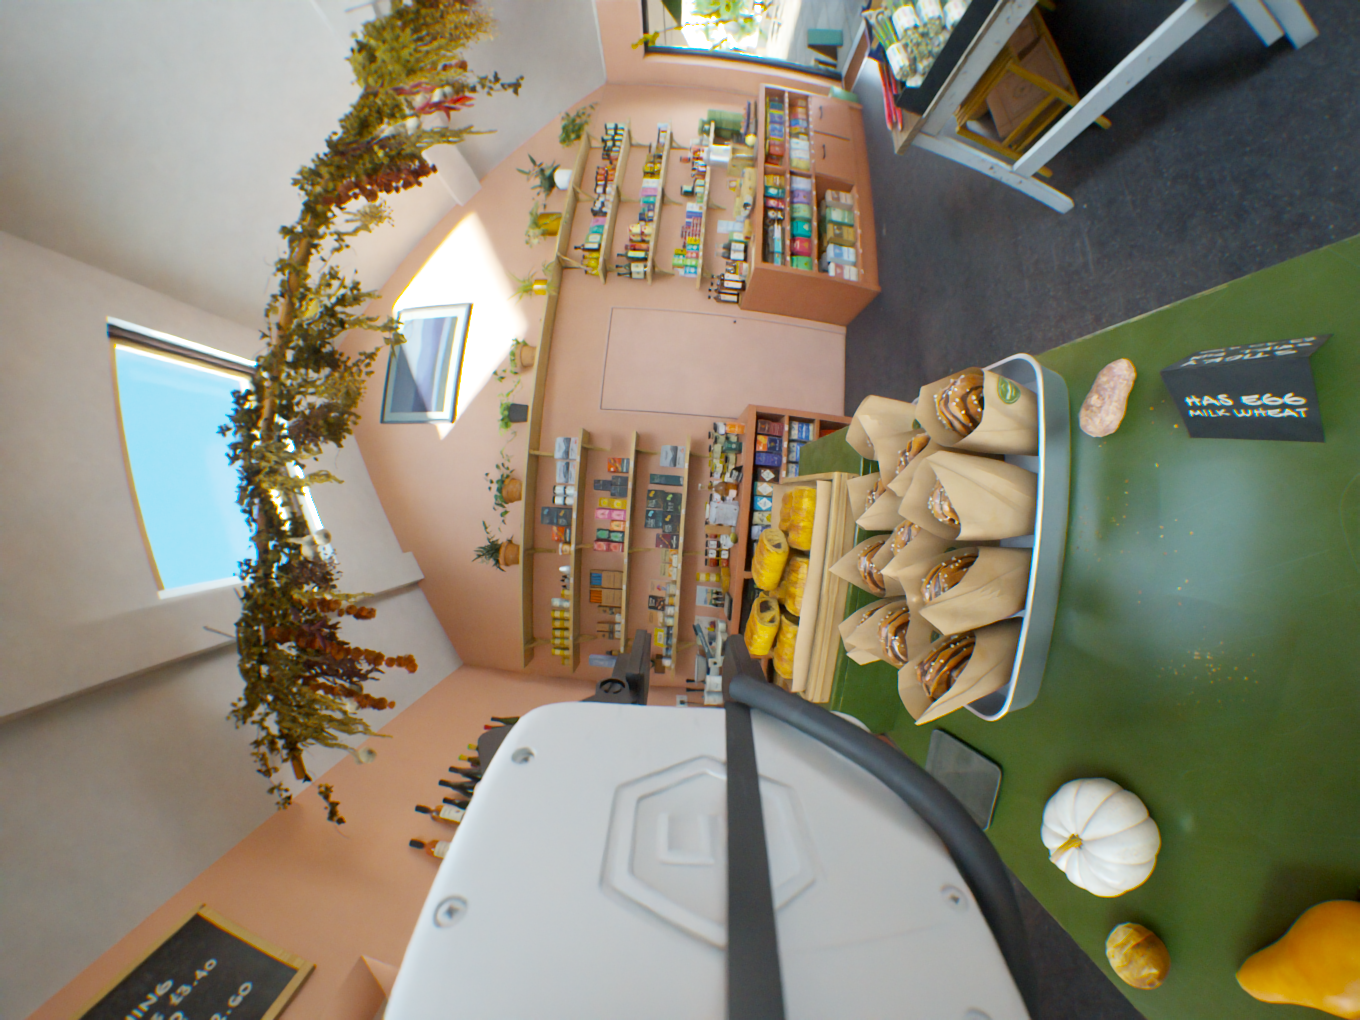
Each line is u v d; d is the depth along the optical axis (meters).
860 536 0.557
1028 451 0.335
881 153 1.946
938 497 0.345
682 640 2.866
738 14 5.068
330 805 0.974
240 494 0.868
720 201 2.659
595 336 2.680
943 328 1.589
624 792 0.061
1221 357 0.129
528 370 2.663
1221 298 0.135
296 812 0.965
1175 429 0.191
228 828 0.705
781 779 0.067
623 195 2.530
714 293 2.714
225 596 1.094
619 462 2.555
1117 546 0.249
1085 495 0.288
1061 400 0.298
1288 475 0.106
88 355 0.610
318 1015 0.368
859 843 0.051
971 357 1.407
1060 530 0.304
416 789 1.354
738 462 2.454
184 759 0.682
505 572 2.748
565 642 2.616
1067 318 0.890
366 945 0.612
